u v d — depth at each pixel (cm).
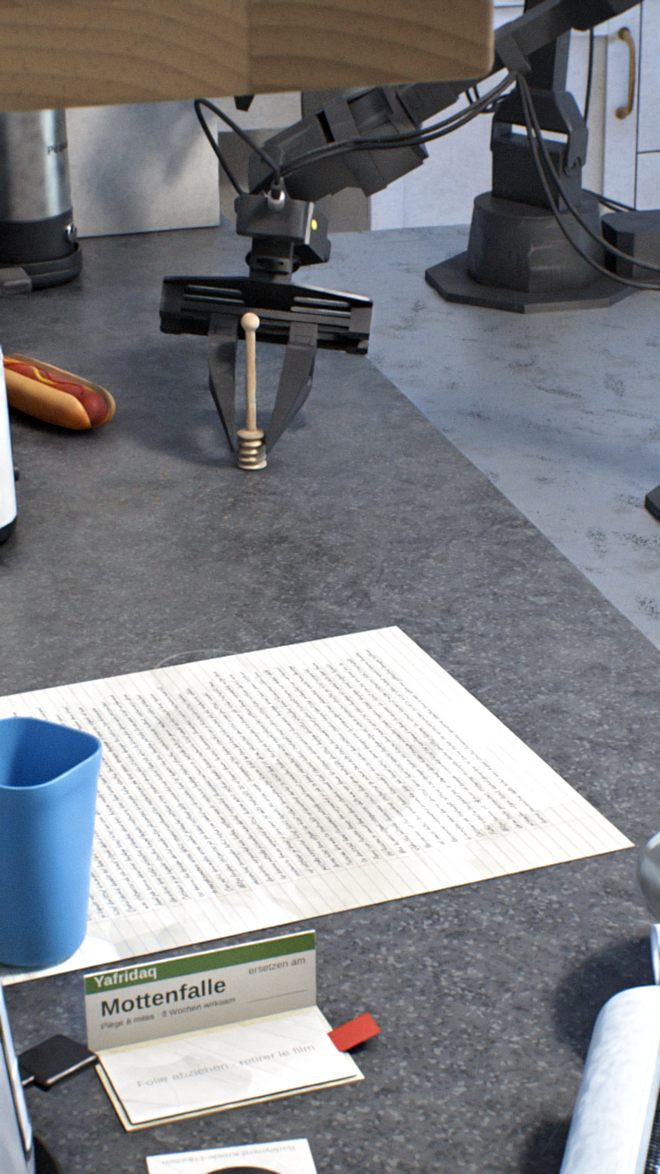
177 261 226.3
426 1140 102.1
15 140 212.9
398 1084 105.9
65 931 114.1
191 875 122.5
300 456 178.1
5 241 216.1
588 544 183.8
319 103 421.5
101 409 181.5
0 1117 89.9
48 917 113.1
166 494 171.4
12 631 150.3
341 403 188.8
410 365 223.8
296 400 176.6
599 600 153.4
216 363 174.3
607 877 121.9
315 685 142.5
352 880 121.8
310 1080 105.8
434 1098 104.9
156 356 200.2
